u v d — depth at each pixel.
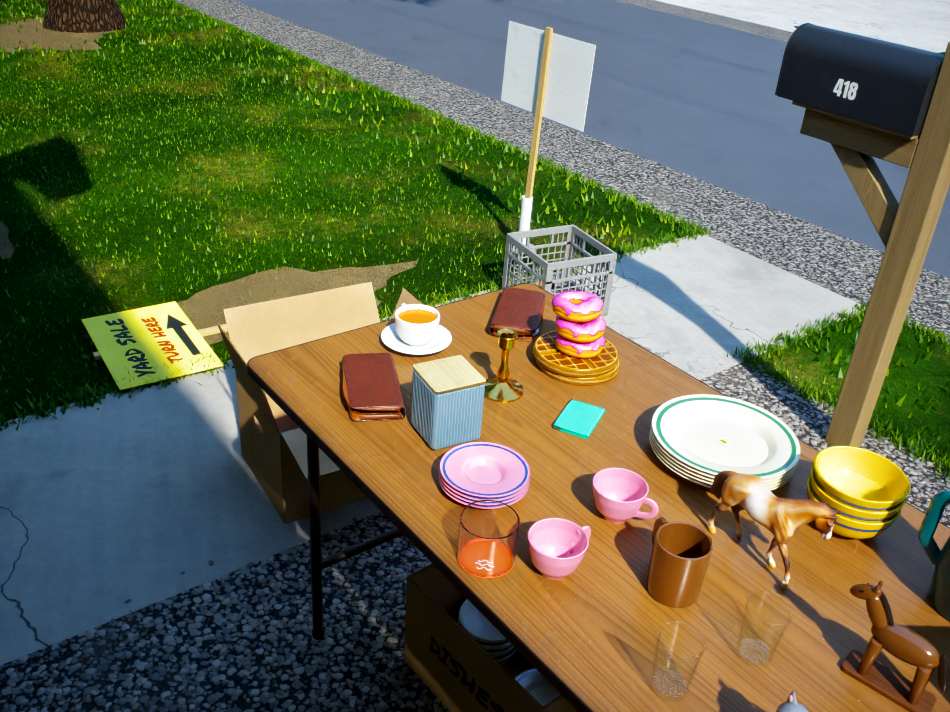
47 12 8.012
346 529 2.480
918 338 3.763
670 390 1.812
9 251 3.882
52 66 6.820
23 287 3.598
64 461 2.647
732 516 1.475
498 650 2.018
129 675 1.996
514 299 2.051
